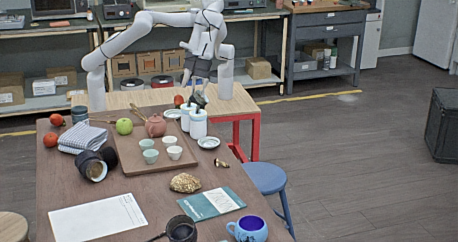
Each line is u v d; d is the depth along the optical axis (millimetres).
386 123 4232
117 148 2192
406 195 3272
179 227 1609
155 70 4744
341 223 2998
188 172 2065
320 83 5037
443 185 3385
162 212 1817
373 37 5273
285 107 4500
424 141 3950
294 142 3908
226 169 2089
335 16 4567
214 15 2372
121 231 1717
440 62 5378
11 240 2121
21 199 3178
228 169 2090
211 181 2006
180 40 4987
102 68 2889
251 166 2691
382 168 3573
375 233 2917
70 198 1888
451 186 3375
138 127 2418
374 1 5223
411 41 5888
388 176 3478
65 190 1936
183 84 2609
